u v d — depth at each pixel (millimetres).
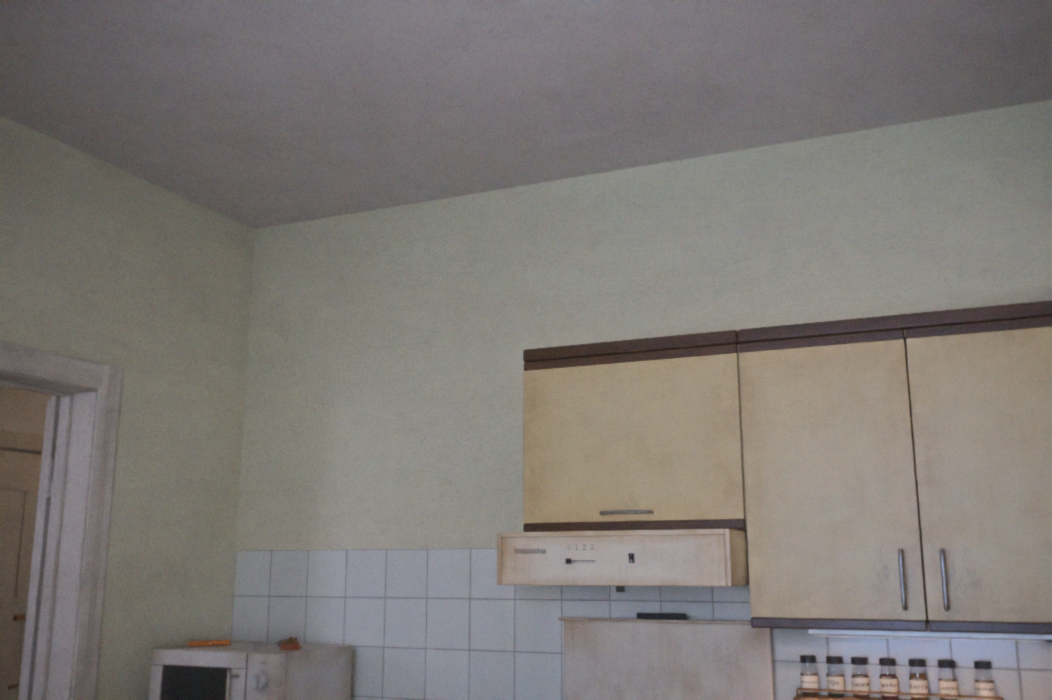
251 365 3647
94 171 3094
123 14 2300
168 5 2263
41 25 2346
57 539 2965
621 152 3068
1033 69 2559
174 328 3344
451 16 2309
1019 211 2703
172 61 2514
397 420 3357
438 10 2285
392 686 3181
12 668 4890
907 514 2374
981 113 2790
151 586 3158
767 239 2967
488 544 3141
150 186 3301
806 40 2416
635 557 2453
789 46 2444
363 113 2803
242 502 3548
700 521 2566
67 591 2922
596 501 2688
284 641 2962
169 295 3337
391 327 3437
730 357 2616
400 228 3499
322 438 3464
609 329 3114
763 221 2982
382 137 2959
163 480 3242
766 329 2591
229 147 3029
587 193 3233
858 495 2426
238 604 3474
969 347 2389
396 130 2912
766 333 2589
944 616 2302
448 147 3030
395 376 3393
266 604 3428
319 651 2995
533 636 3025
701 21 2332
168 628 3207
